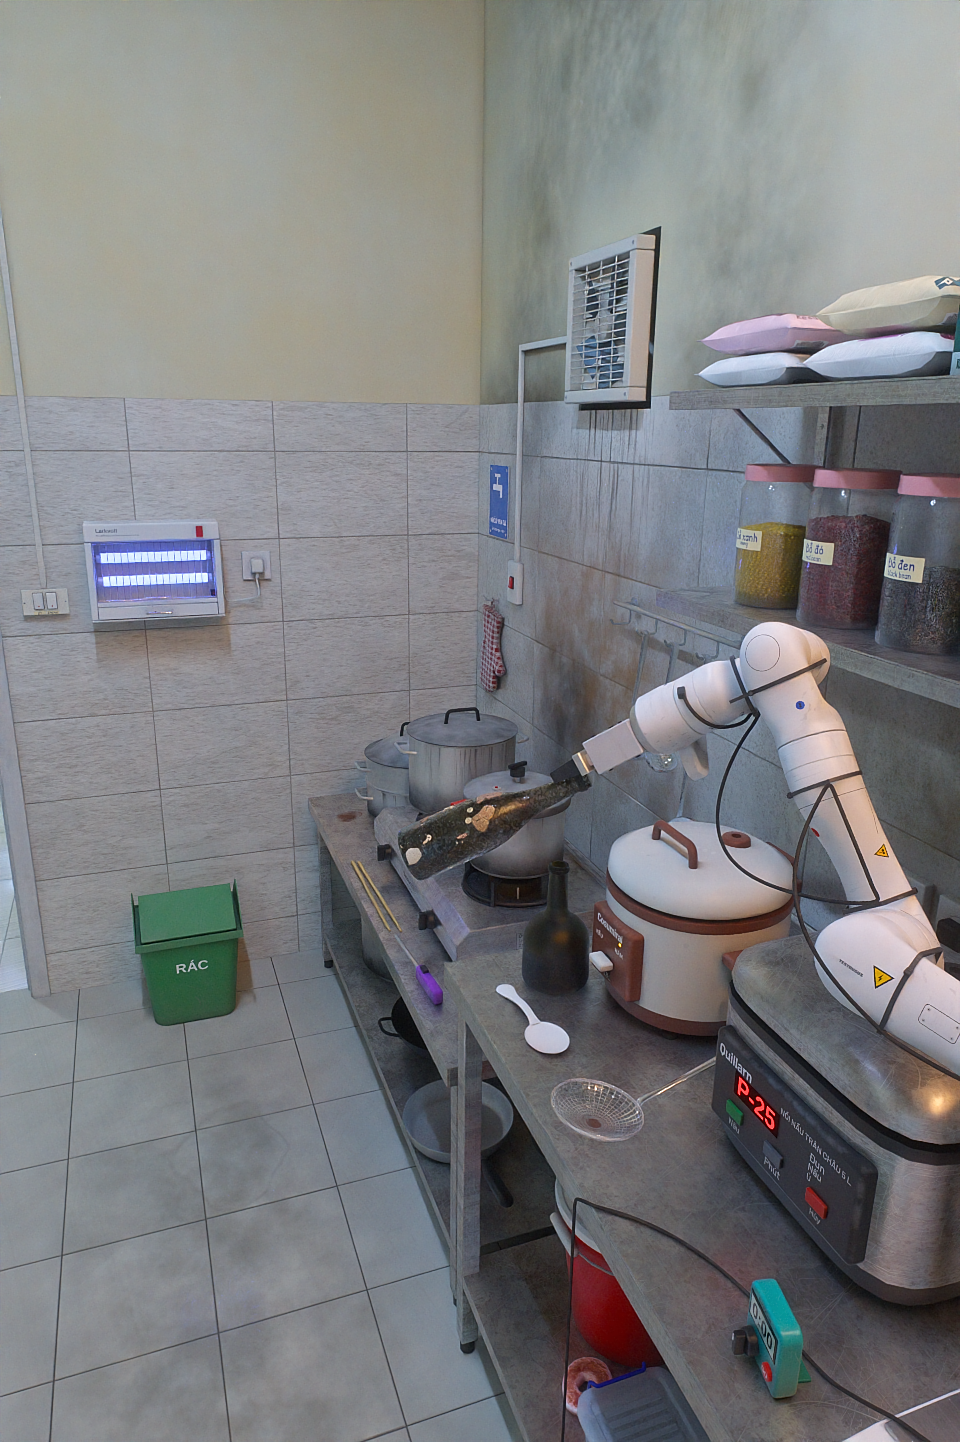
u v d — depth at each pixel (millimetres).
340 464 2867
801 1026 1053
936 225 1288
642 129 1950
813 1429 881
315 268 2691
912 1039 838
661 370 1964
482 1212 2009
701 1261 1058
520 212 2548
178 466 2714
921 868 1417
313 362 2759
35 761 2807
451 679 3186
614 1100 1301
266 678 2972
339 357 2779
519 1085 1338
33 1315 1933
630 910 1426
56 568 2681
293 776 3093
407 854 1188
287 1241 2116
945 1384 924
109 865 2969
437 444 2949
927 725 1382
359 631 3031
